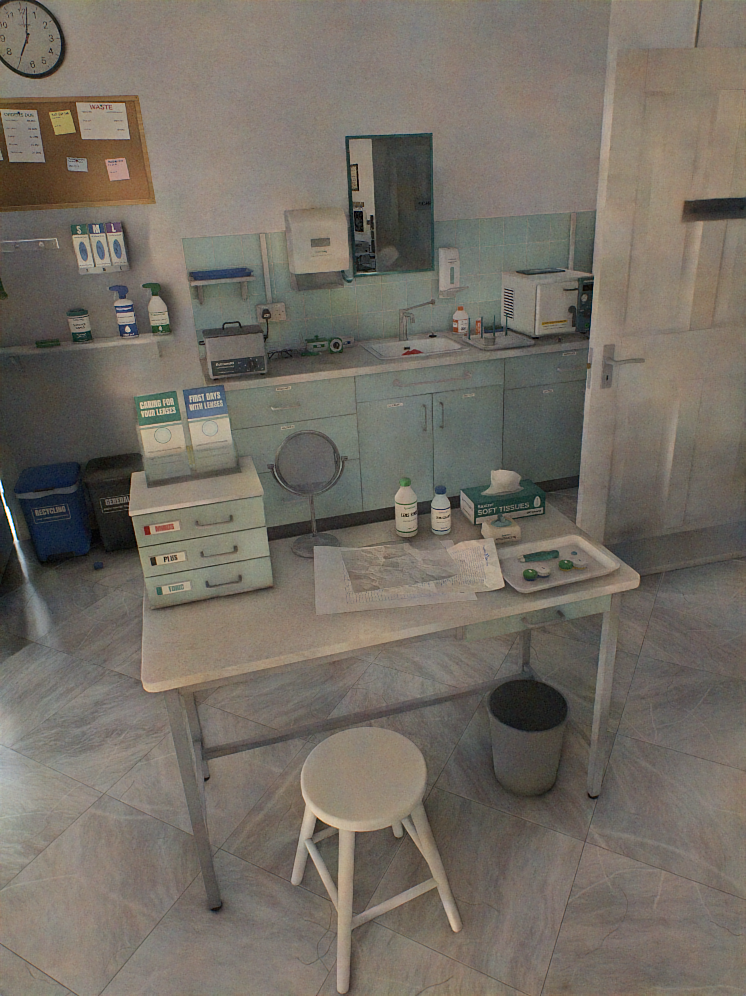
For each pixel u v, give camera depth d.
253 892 1.834
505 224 3.915
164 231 3.453
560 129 3.812
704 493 3.071
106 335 3.557
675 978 1.588
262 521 1.680
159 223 3.433
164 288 3.550
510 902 1.774
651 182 2.471
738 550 3.244
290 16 3.262
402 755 1.648
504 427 3.749
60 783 2.209
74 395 3.622
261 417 3.350
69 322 3.380
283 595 1.736
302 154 3.497
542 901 1.772
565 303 3.667
